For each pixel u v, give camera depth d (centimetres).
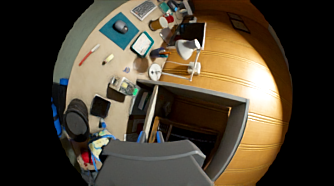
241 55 39.0
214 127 41.0
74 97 12.9
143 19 33.6
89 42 13.2
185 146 6.4
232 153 16.3
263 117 23.0
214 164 24.9
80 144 11.5
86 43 11.8
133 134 51.2
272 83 19.6
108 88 31.2
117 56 31.0
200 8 67.8
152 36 47.2
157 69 59.9
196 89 29.0
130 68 40.9
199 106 48.7
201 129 36.1
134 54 40.3
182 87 31.8
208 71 50.6
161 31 51.7
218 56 48.8
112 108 35.0
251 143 23.6
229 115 36.8
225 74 44.3
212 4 47.2
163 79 66.6
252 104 30.8
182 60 62.6
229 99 23.5
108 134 25.0
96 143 22.8
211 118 43.3
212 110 44.2
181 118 52.1
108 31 19.5
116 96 36.5
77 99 14.1
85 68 16.7
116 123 37.9
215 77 47.4
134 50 37.9
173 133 35.4
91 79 21.3
